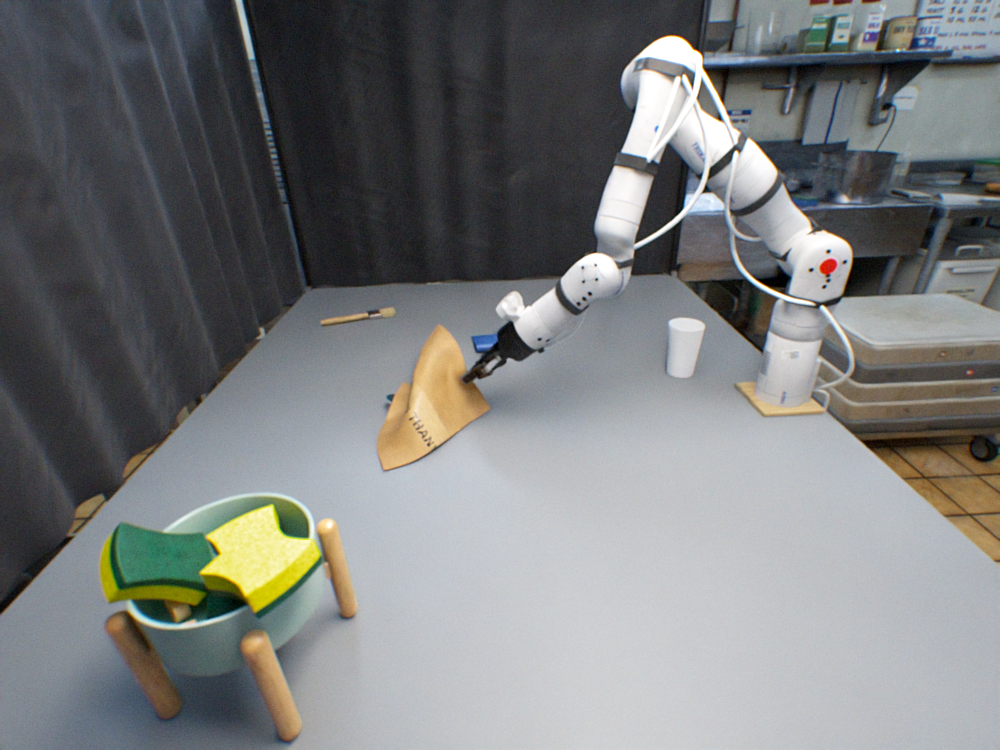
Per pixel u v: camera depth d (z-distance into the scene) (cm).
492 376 116.7
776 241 91.8
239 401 110.1
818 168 223.5
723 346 127.0
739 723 50.6
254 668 44.3
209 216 121.7
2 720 53.0
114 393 88.4
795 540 71.2
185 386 108.6
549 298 86.5
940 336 181.3
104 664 58.1
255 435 98.3
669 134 73.8
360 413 104.3
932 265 214.7
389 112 155.2
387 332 141.5
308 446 94.6
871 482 81.2
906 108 249.4
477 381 114.8
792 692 53.1
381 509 79.2
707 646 57.8
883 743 48.7
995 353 180.4
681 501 78.7
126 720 52.6
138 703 54.1
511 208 168.2
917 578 65.0
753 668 55.4
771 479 82.6
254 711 53.0
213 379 117.9
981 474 195.9
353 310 157.7
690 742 49.3
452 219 171.8
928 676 54.1
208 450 94.4
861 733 49.5
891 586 64.1
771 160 256.0
